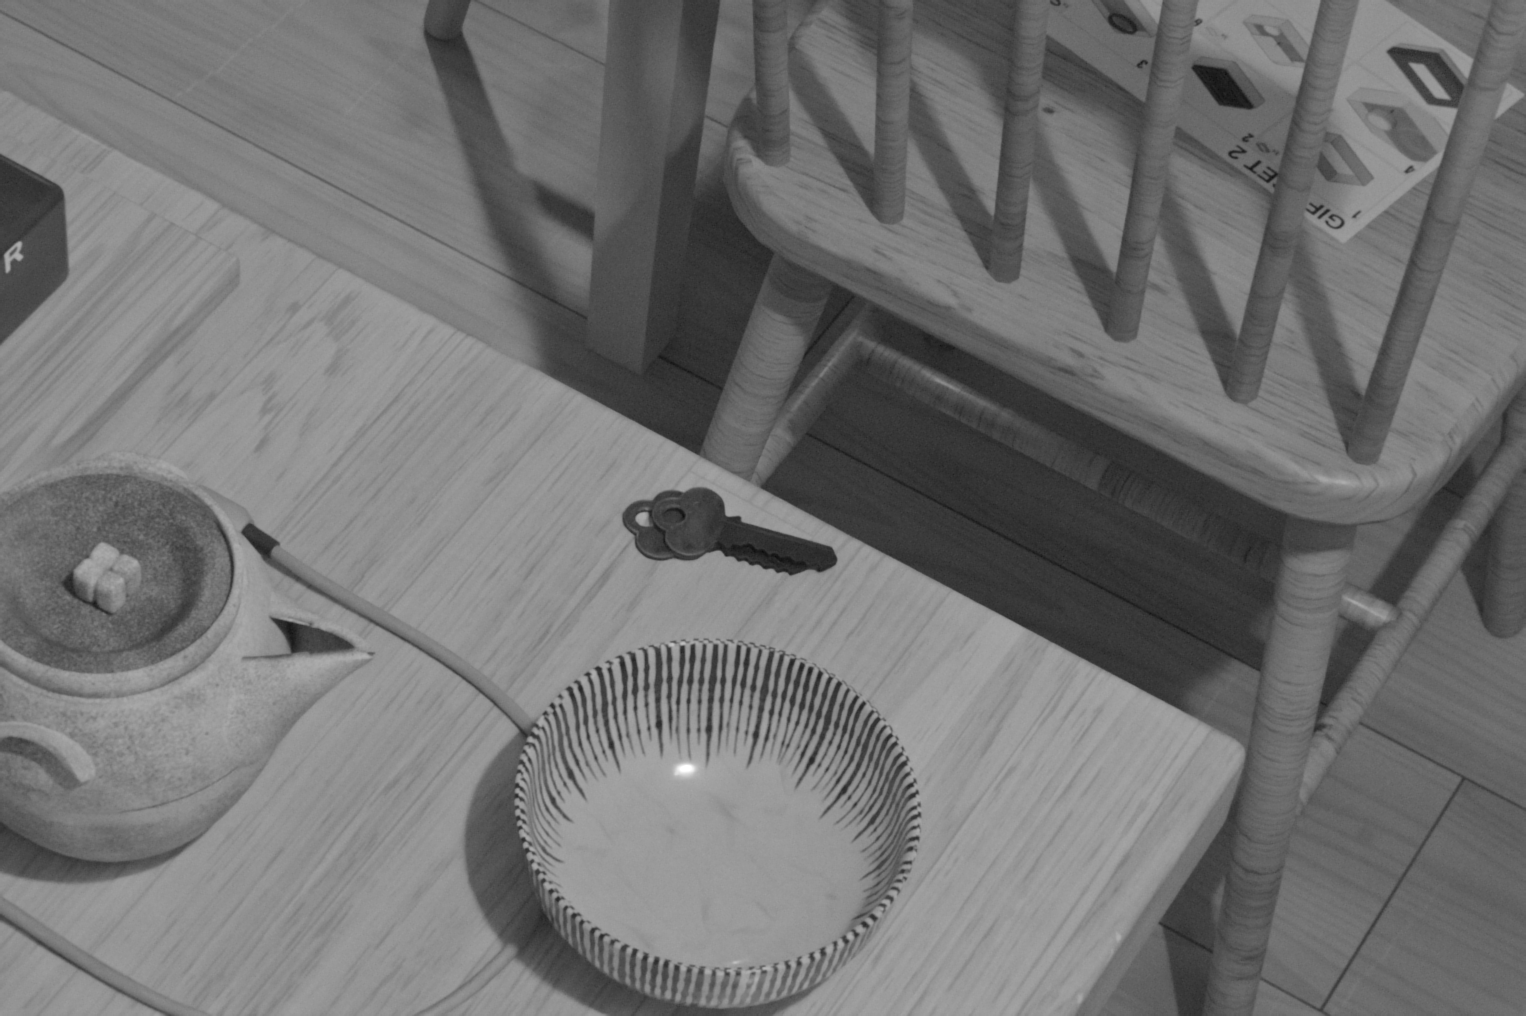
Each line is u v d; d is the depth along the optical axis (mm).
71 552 1056
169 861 1101
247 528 1160
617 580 1173
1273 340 1850
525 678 1149
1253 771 1986
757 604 1173
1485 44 1549
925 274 1855
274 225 2451
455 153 2501
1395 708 2305
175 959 1082
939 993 1098
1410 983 2192
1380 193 1912
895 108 1800
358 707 1137
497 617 1161
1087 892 1122
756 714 1122
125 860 1082
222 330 1217
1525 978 2201
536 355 2407
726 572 1179
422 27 2564
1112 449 2404
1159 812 1141
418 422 1202
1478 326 1867
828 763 1118
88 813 1044
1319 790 2265
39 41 2526
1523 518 2251
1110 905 1120
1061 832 1134
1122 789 1145
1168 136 1713
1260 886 2029
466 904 1101
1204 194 1903
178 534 1057
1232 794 1169
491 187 2486
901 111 1804
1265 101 1943
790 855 1114
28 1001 1070
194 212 1245
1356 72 1961
